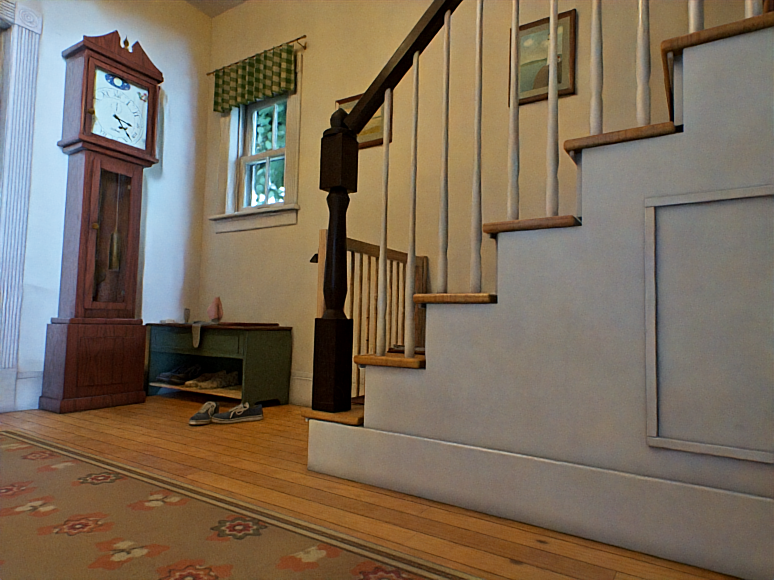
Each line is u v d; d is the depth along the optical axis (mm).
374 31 2822
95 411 2603
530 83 2283
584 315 1229
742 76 1088
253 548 1071
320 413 1653
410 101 2655
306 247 2994
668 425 1117
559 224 1267
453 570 997
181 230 3414
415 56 1606
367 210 2762
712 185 1103
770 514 999
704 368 1087
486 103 2412
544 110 2253
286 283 3065
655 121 2003
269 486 1491
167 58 3349
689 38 1138
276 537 1127
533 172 2260
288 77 3077
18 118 2600
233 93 3338
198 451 1865
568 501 1205
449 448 1385
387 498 1413
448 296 1423
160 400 2985
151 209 3231
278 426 2330
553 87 1351
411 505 1364
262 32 3345
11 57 2598
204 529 1162
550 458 1250
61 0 2805
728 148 1092
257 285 3205
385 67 1643
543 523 1234
